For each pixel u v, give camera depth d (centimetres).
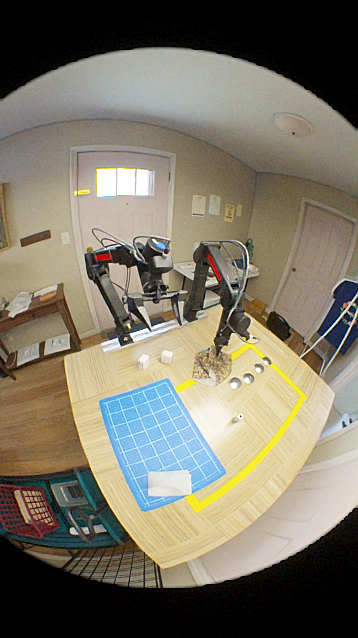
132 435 42.3
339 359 104.5
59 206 91.0
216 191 151.8
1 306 98.6
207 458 35.8
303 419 39.9
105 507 29.9
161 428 45.0
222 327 54.8
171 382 60.3
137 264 41.4
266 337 81.7
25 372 131.1
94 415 46.7
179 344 76.9
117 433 42.3
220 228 192.7
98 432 41.8
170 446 39.9
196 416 48.8
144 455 37.0
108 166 87.9
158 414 49.2
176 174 119.5
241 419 46.3
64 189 83.8
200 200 152.0
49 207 86.5
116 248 42.2
